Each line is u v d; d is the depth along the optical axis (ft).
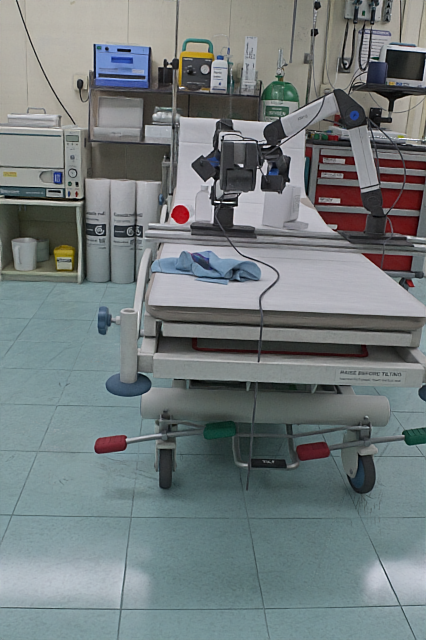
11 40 11.029
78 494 4.938
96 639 3.545
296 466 4.751
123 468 5.351
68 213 12.083
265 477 5.341
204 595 3.947
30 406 6.377
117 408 6.452
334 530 4.672
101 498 4.906
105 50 10.394
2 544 4.295
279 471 5.446
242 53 11.374
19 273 10.995
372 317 3.979
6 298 10.010
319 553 4.405
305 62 11.479
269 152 5.823
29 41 11.057
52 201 10.499
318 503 5.006
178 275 4.524
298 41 11.357
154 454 5.607
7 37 11.006
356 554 4.412
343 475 5.435
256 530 4.626
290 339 4.053
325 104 5.618
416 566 4.312
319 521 4.772
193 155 8.911
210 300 3.935
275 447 5.855
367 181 5.742
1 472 5.168
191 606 3.847
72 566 4.130
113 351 8.014
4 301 9.847
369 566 4.292
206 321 4.034
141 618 3.725
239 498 5.017
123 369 3.848
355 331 4.052
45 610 3.734
